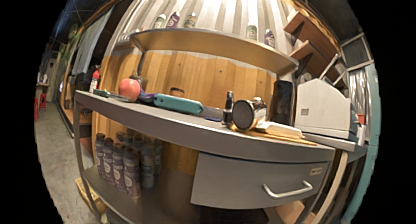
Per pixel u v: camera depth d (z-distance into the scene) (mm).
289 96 317
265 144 148
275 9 612
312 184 145
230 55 531
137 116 156
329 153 139
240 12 637
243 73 641
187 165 651
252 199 152
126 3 918
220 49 497
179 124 153
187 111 382
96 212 185
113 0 683
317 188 143
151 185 379
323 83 296
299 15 352
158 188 391
